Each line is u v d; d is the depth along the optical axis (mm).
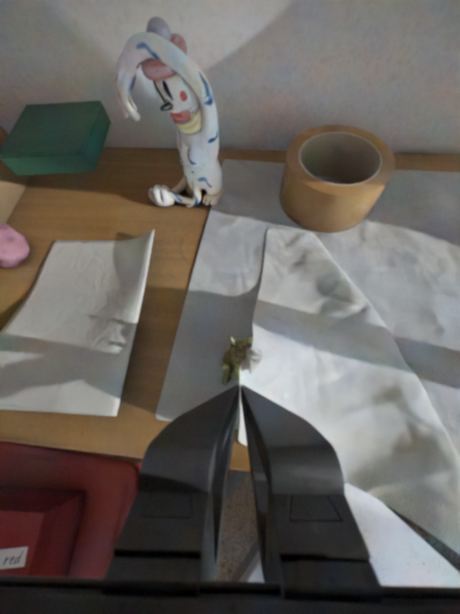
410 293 217
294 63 246
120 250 248
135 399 191
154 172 297
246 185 280
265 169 290
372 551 221
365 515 232
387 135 300
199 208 270
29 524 370
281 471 60
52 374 183
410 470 156
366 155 235
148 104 293
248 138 319
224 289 226
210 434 72
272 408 95
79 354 192
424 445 159
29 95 296
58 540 408
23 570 349
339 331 196
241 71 255
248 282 228
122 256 243
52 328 210
